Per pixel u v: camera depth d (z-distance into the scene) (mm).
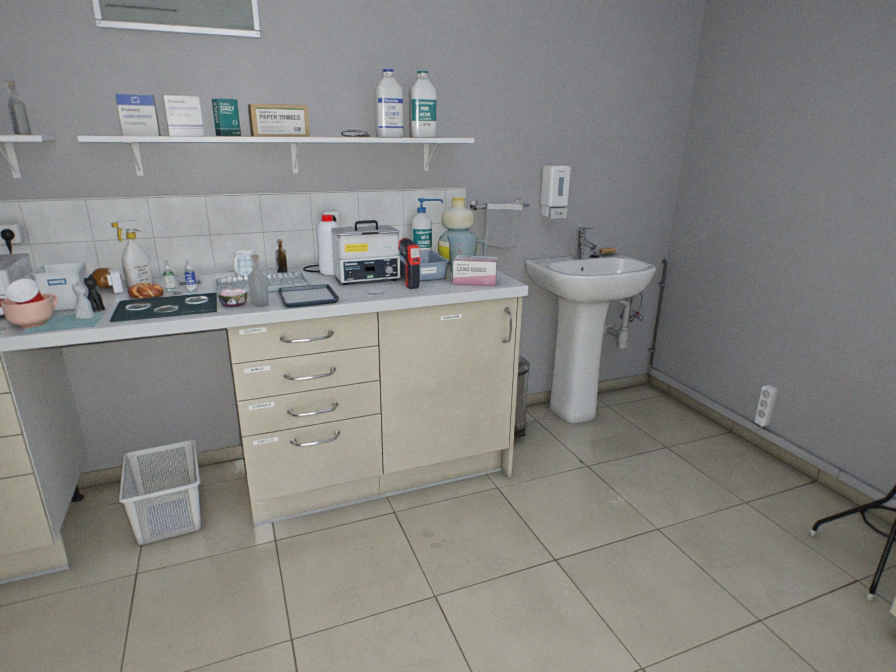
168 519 2161
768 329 2592
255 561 1964
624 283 2547
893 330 2101
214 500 2282
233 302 1809
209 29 1984
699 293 2948
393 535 2098
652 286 3158
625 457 2620
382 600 1807
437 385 2158
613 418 2971
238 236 2247
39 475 1764
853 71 2122
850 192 2185
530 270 2733
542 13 2417
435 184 2492
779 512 2250
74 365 2190
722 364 2863
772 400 2590
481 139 2502
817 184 2301
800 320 2441
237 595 1820
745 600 1824
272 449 1990
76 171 1987
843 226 2225
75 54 1879
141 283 1955
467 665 1591
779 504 2298
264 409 1929
